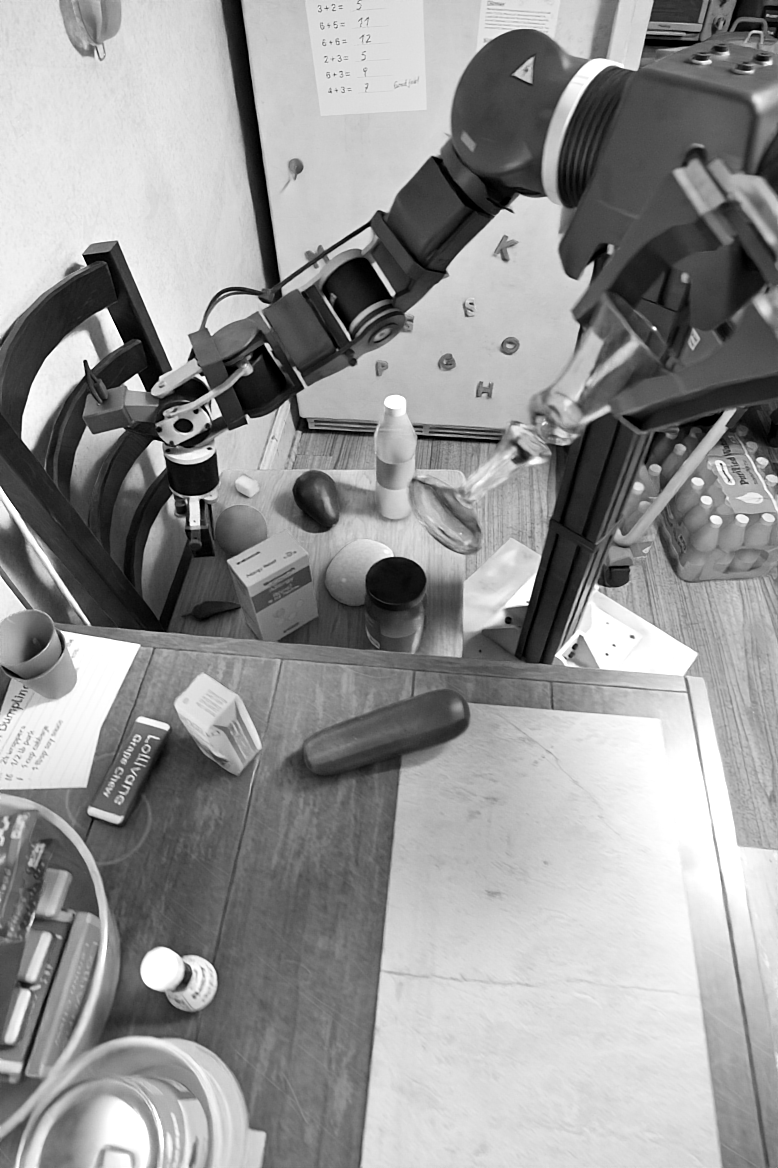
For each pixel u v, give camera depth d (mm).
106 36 782
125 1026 473
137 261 1002
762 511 1582
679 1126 431
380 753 569
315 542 1005
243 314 1529
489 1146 427
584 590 851
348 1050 464
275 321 652
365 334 654
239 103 1379
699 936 505
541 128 496
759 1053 457
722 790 574
